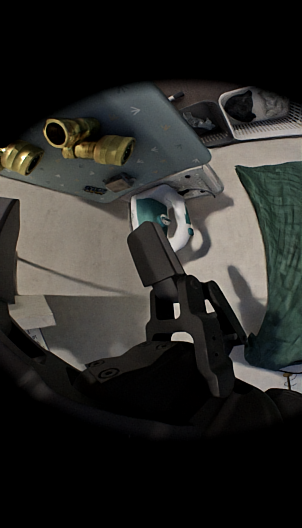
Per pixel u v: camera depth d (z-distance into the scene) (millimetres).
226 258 496
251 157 431
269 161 390
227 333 70
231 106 225
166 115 75
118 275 445
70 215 284
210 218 533
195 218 565
